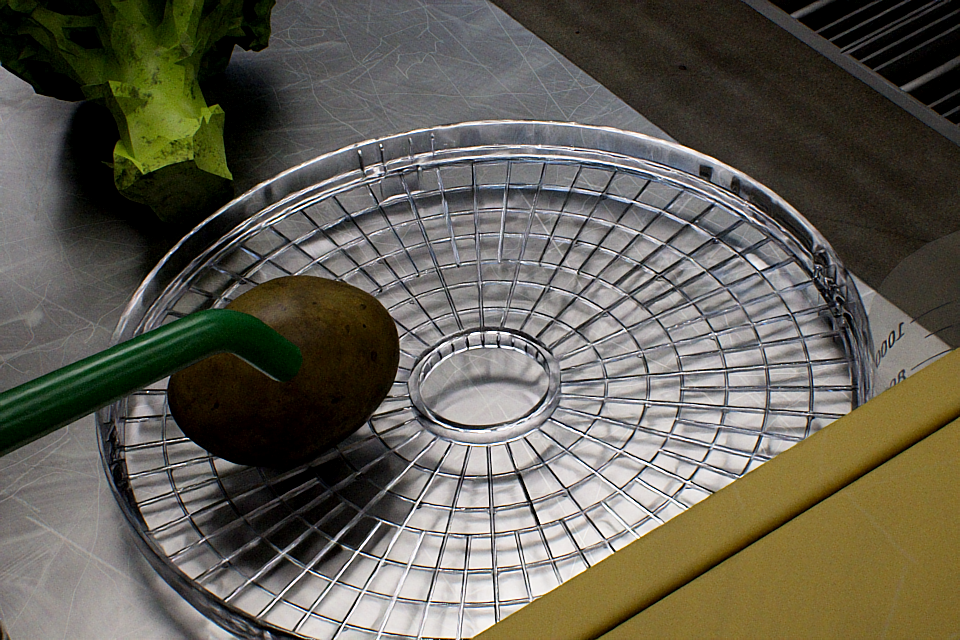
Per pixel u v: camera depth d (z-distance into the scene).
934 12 2.645
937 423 0.444
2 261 1.096
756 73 2.579
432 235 1.085
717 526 0.427
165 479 0.982
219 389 0.921
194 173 1.066
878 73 2.571
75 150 1.154
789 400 0.987
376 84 1.174
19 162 1.150
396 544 0.944
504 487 0.963
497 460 0.975
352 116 1.156
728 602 0.414
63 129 1.167
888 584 0.414
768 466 0.438
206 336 0.544
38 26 1.106
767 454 0.965
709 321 1.027
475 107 1.154
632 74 2.596
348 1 1.230
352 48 1.199
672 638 0.409
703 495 0.951
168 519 0.965
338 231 1.092
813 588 0.415
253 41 1.160
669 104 2.551
